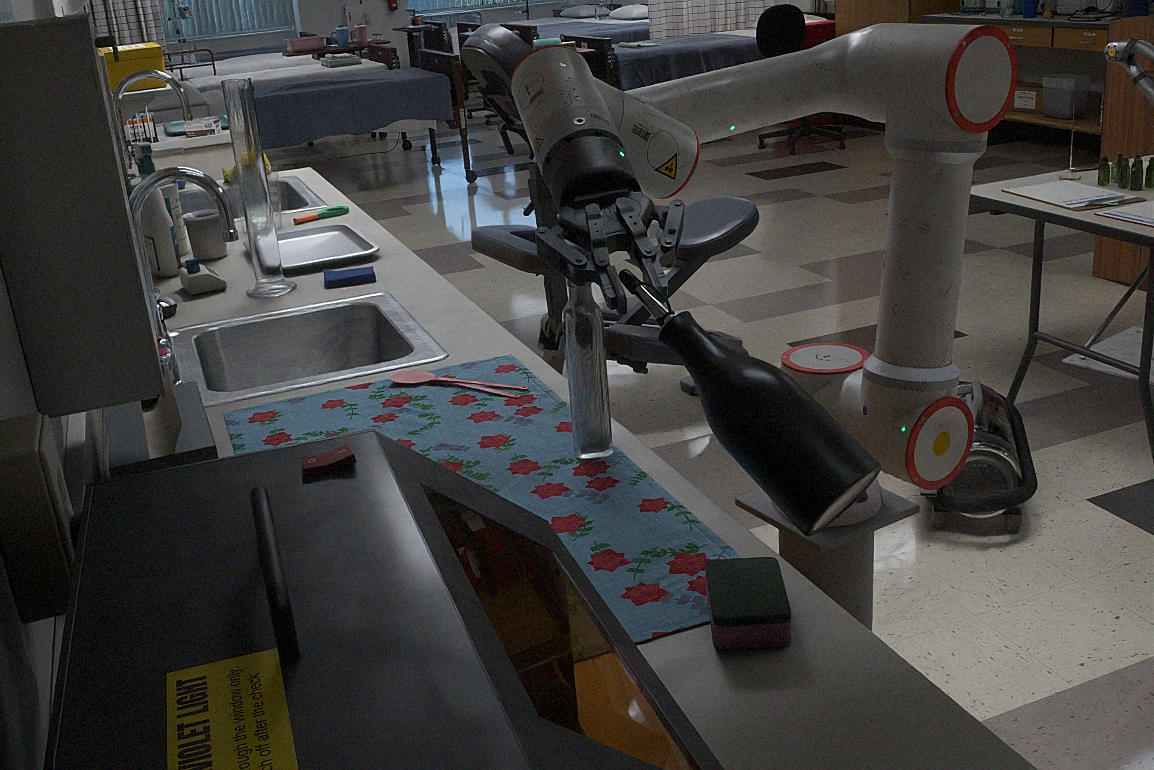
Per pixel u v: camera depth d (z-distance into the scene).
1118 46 3.699
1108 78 4.578
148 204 2.295
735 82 1.297
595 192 0.998
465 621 0.548
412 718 0.477
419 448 1.406
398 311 1.961
